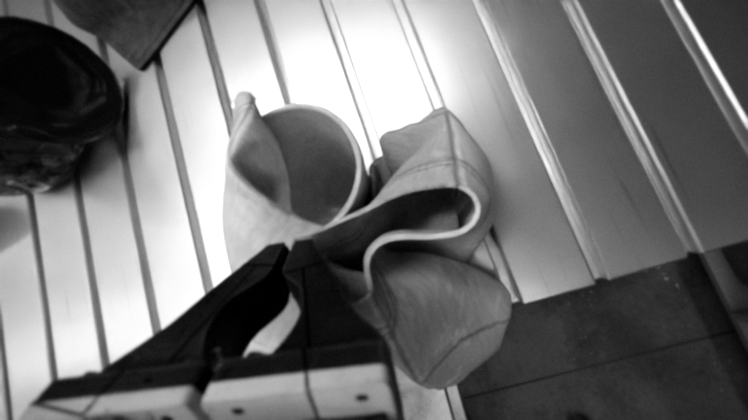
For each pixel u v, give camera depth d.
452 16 0.258
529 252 0.226
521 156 0.235
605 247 0.217
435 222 0.214
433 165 0.163
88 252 0.306
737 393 0.803
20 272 0.315
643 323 0.860
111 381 0.074
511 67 0.248
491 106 0.243
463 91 0.249
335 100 0.269
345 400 0.068
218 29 0.302
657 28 0.227
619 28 0.232
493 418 0.905
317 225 0.154
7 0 0.373
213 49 0.312
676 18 0.231
